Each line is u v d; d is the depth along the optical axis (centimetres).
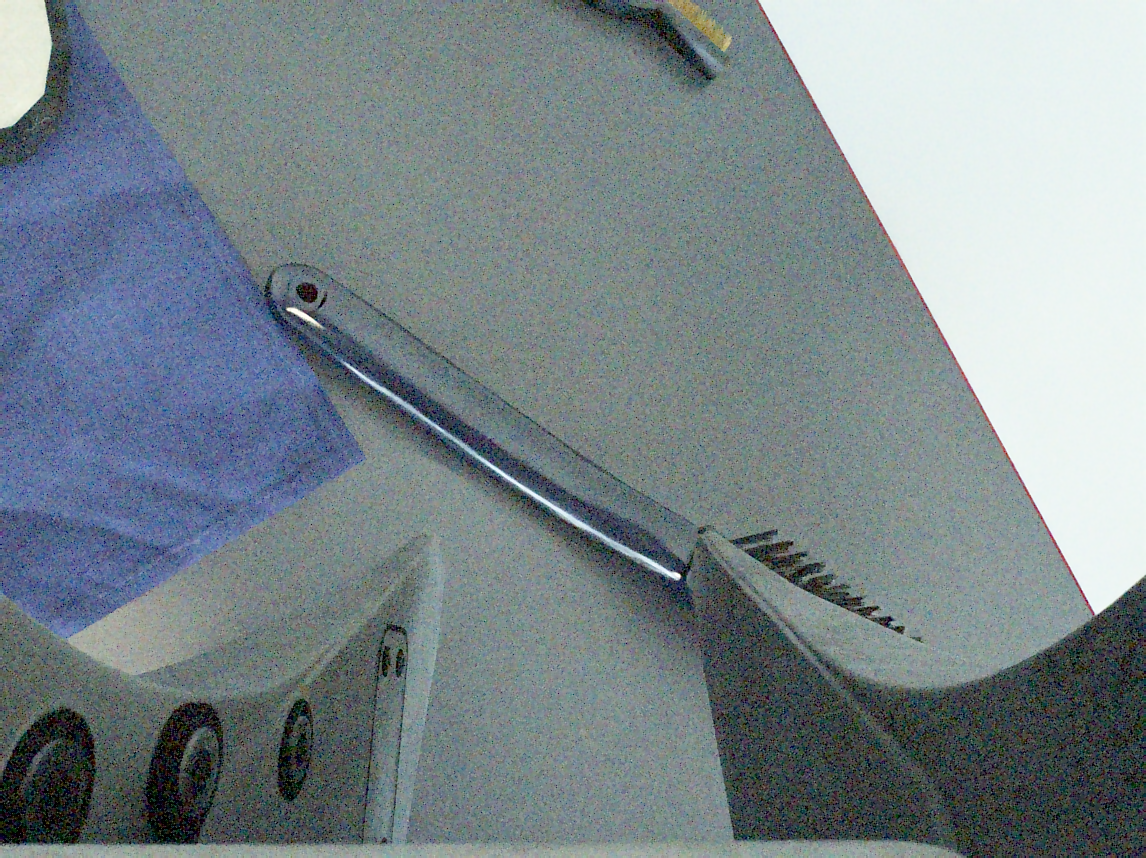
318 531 28.4
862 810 7.5
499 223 34.5
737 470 37.0
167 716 5.8
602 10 39.6
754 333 39.3
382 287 31.5
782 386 39.3
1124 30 34.2
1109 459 41.7
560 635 31.4
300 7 32.7
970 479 43.6
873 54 41.8
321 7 33.1
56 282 26.5
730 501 36.4
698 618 14.9
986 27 37.7
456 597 30.0
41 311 26.1
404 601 12.2
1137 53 34.2
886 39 41.1
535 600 31.3
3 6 26.1
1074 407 41.9
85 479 25.6
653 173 38.8
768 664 10.4
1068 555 45.3
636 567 33.6
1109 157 36.4
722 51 41.2
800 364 40.1
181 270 28.3
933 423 43.4
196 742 5.9
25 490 24.8
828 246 42.9
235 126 30.4
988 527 43.4
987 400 45.0
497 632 30.4
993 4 37.2
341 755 9.4
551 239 35.4
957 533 42.3
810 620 10.0
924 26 39.6
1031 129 38.1
